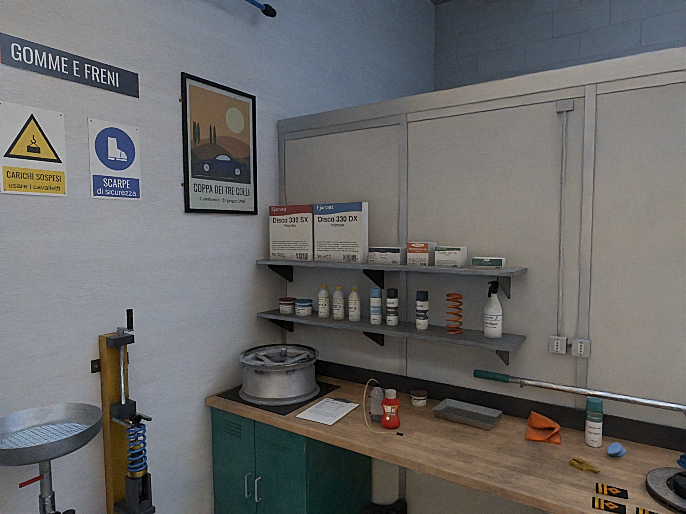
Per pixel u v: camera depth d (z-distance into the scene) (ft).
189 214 8.228
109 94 6.937
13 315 5.975
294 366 8.169
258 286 9.759
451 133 7.961
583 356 6.835
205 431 8.696
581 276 6.928
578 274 6.985
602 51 14.129
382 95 13.949
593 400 6.495
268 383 8.129
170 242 7.919
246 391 8.397
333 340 9.655
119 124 7.072
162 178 7.746
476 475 5.765
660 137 6.309
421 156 8.298
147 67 7.443
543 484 5.549
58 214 6.394
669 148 6.260
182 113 8.002
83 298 6.719
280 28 10.055
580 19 14.406
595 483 5.560
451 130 7.958
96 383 6.922
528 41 15.297
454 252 7.364
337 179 9.350
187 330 8.277
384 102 8.590
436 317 8.326
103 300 6.970
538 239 7.275
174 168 7.935
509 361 7.644
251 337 9.636
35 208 6.149
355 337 9.339
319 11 11.199
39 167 6.161
